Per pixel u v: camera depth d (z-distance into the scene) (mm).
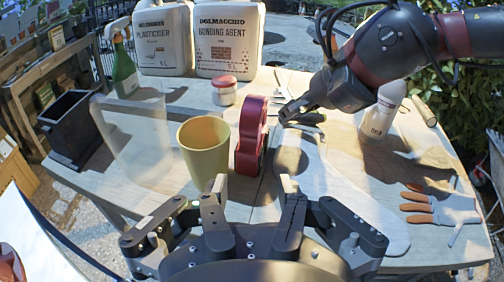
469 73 1073
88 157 345
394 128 516
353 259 92
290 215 110
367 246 94
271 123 475
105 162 350
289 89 583
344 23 7169
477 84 1097
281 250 80
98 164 344
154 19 485
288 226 101
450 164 409
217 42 529
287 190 152
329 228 138
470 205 329
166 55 564
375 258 91
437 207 330
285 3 7207
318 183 345
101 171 334
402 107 613
